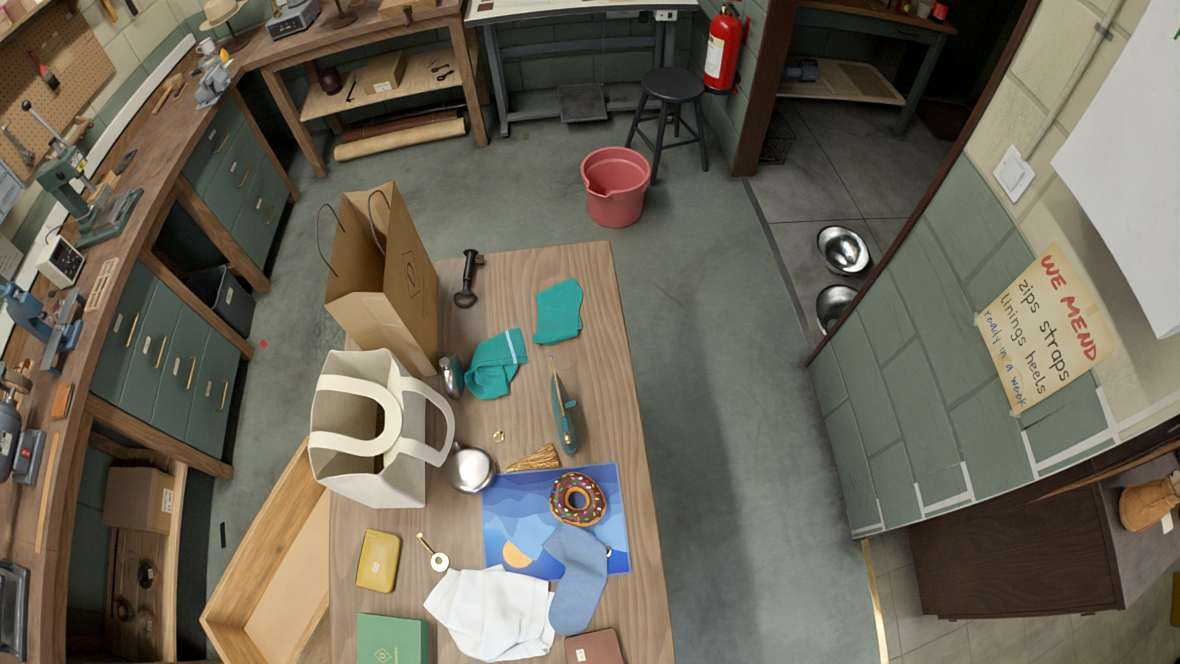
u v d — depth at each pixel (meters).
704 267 2.019
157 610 1.098
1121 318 0.434
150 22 1.526
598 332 1.019
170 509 1.294
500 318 1.049
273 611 1.301
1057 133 0.512
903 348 1.129
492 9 1.869
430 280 1.051
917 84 2.162
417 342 0.869
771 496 1.520
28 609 0.537
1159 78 0.224
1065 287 0.559
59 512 0.716
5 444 0.641
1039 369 0.635
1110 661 0.847
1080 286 0.523
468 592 0.745
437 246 2.158
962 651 1.105
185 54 1.871
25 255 0.994
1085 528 0.612
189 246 1.788
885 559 1.349
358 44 1.846
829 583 1.338
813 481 1.530
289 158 2.655
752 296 1.934
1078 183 0.410
